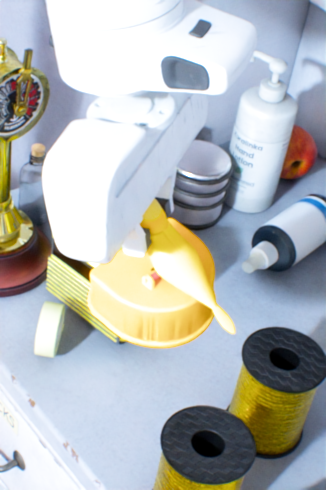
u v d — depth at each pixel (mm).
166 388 984
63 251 653
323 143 1313
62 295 1032
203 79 606
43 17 2016
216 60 601
